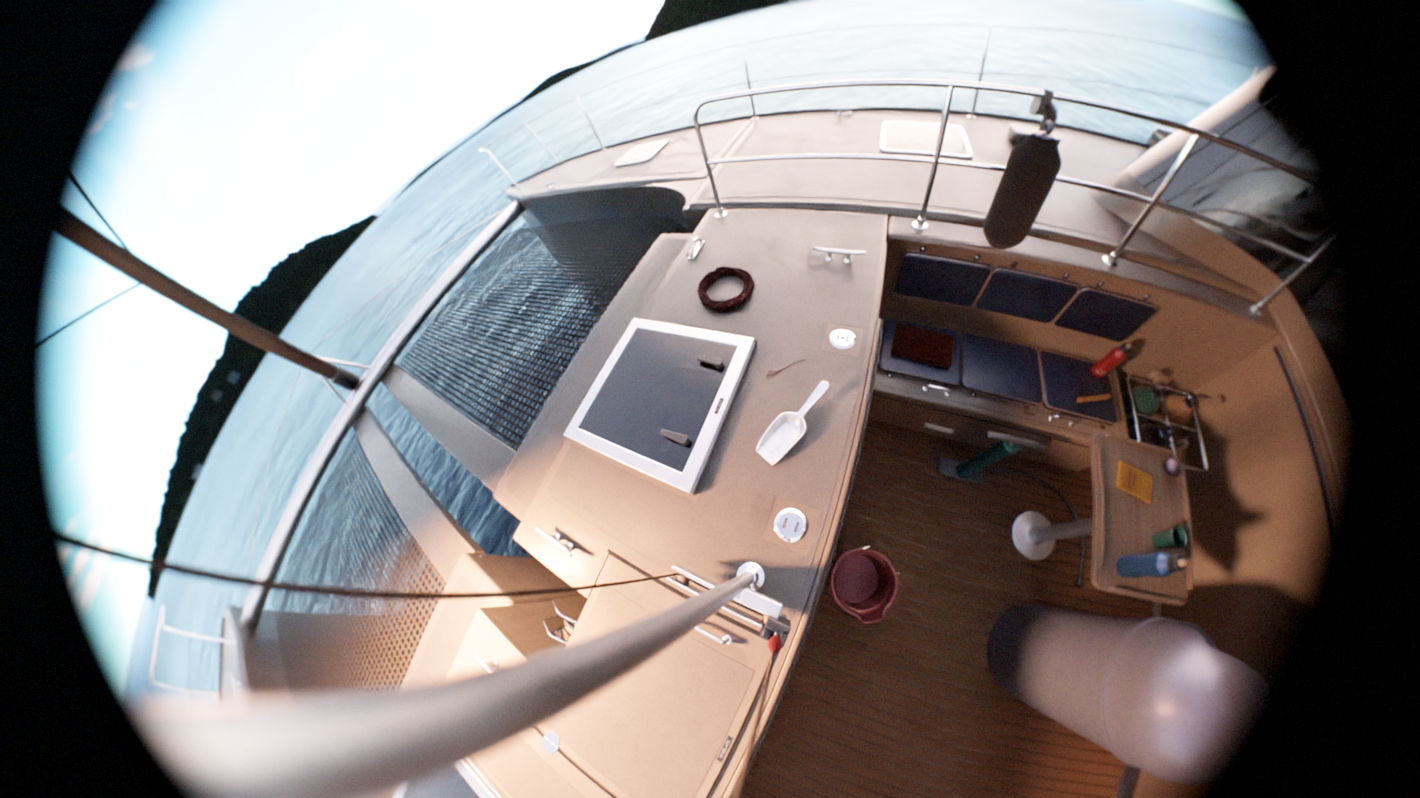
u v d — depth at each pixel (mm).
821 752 996
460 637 1006
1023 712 789
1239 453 516
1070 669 547
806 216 1442
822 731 1048
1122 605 810
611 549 898
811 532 772
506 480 1356
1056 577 1026
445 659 965
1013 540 1198
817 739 1034
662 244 1961
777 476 874
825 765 957
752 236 1470
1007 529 1231
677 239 1941
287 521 1821
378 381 2532
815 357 1034
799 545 764
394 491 1686
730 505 870
